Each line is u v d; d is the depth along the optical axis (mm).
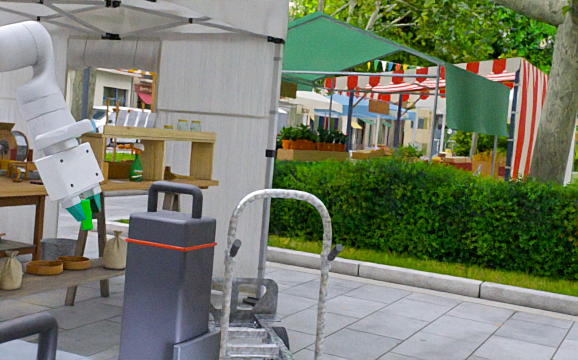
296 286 5943
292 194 2853
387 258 6880
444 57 35899
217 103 5449
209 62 5469
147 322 1126
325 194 7565
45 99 1212
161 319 1115
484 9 23517
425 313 5380
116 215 9475
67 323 4405
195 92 5530
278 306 5215
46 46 1227
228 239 2817
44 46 1226
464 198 6831
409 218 7135
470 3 19946
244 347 3259
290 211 7772
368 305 5479
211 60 5462
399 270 6384
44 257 5506
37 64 1246
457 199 6956
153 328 1121
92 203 1285
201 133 4763
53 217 6188
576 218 6475
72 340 4083
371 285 6234
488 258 6879
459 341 4696
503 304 5923
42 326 869
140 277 1132
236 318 3771
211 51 5461
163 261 1112
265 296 3796
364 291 5965
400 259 7073
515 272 6664
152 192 1166
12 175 4124
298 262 6823
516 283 6166
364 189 7339
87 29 5946
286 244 7198
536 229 6578
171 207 4594
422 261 6988
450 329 4981
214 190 5473
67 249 5490
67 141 1232
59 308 4729
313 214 7643
